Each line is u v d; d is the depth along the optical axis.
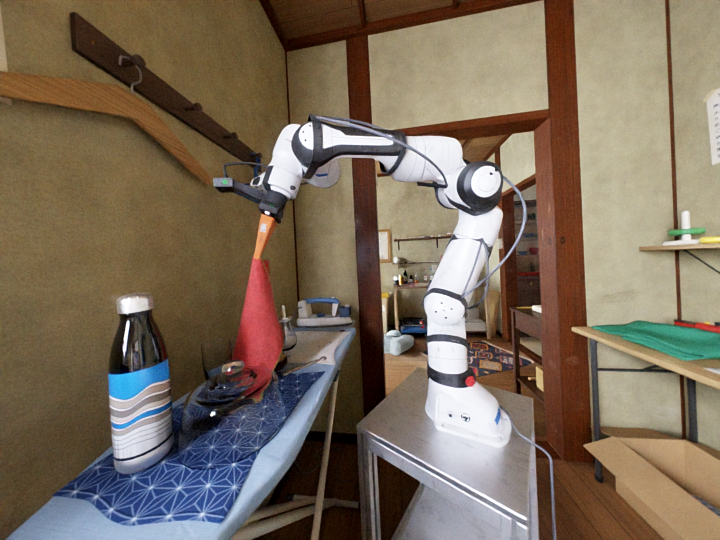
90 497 0.301
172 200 0.602
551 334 1.202
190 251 0.649
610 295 1.115
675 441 0.965
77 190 0.419
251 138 0.969
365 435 0.620
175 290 0.598
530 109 1.157
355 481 1.098
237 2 0.918
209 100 0.746
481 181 0.509
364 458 0.624
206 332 0.690
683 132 1.026
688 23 0.992
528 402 0.698
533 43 1.150
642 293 1.094
